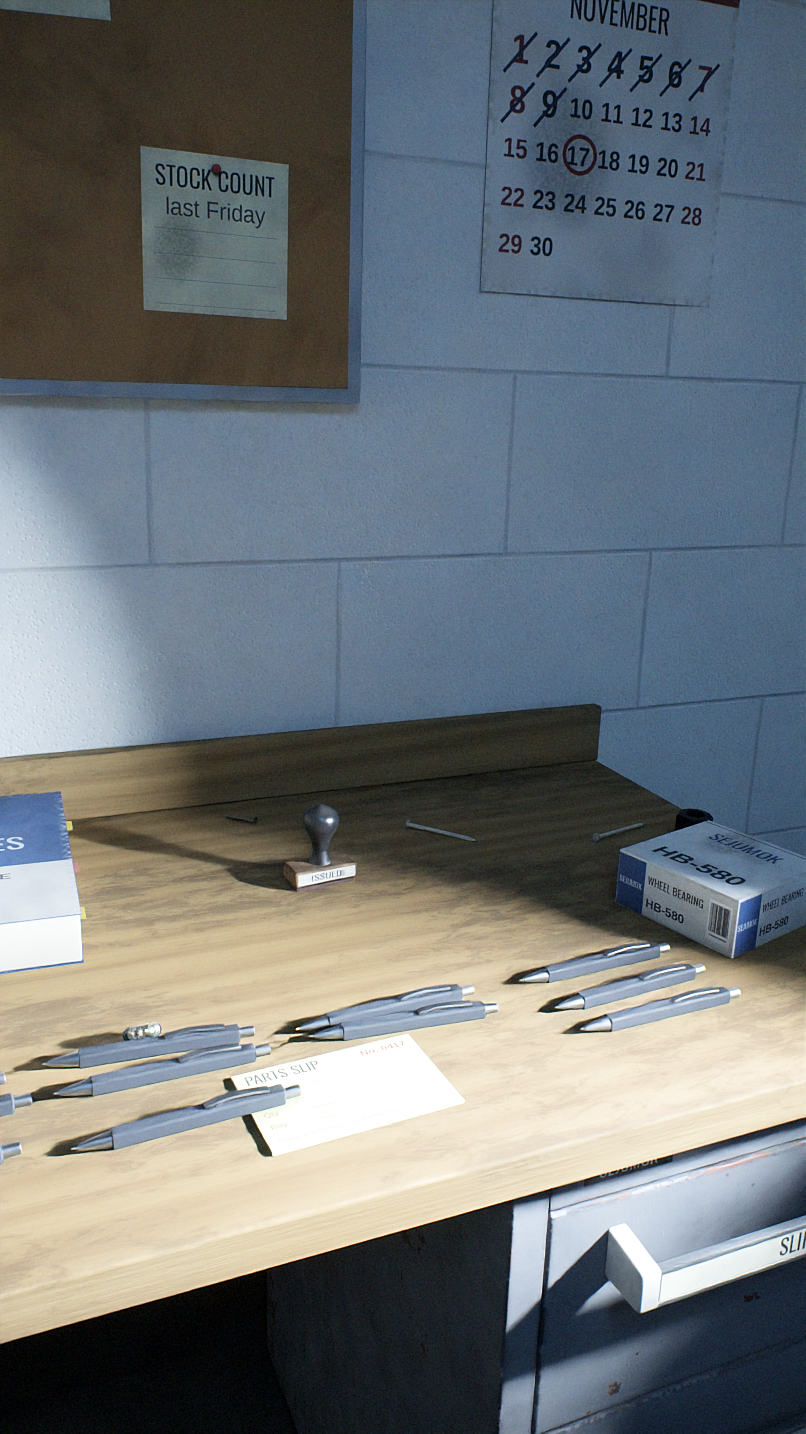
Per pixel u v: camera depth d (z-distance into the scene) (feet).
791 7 4.025
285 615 3.901
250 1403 4.401
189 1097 2.272
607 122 3.859
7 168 3.147
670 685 4.646
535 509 4.173
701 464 4.408
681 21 3.864
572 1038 2.522
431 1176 2.062
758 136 4.114
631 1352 2.565
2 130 3.118
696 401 4.320
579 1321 2.467
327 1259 3.620
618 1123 2.229
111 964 2.787
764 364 4.396
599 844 3.632
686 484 4.406
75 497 3.520
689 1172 2.493
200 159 3.333
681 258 4.114
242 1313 4.647
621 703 4.573
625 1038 2.528
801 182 4.238
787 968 2.865
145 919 3.028
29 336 3.286
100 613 3.649
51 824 3.307
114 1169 2.056
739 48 3.989
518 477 4.109
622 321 4.102
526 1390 2.456
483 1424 2.526
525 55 3.685
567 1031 2.549
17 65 3.090
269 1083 2.312
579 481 4.214
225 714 3.913
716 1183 2.521
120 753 3.702
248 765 3.894
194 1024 2.534
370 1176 2.057
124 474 3.559
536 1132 2.194
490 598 4.201
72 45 3.128
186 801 3.840
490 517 4.109
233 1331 4.654
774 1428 2.679
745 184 4.147
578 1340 2.483
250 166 3.393
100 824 3.678
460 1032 2.533
